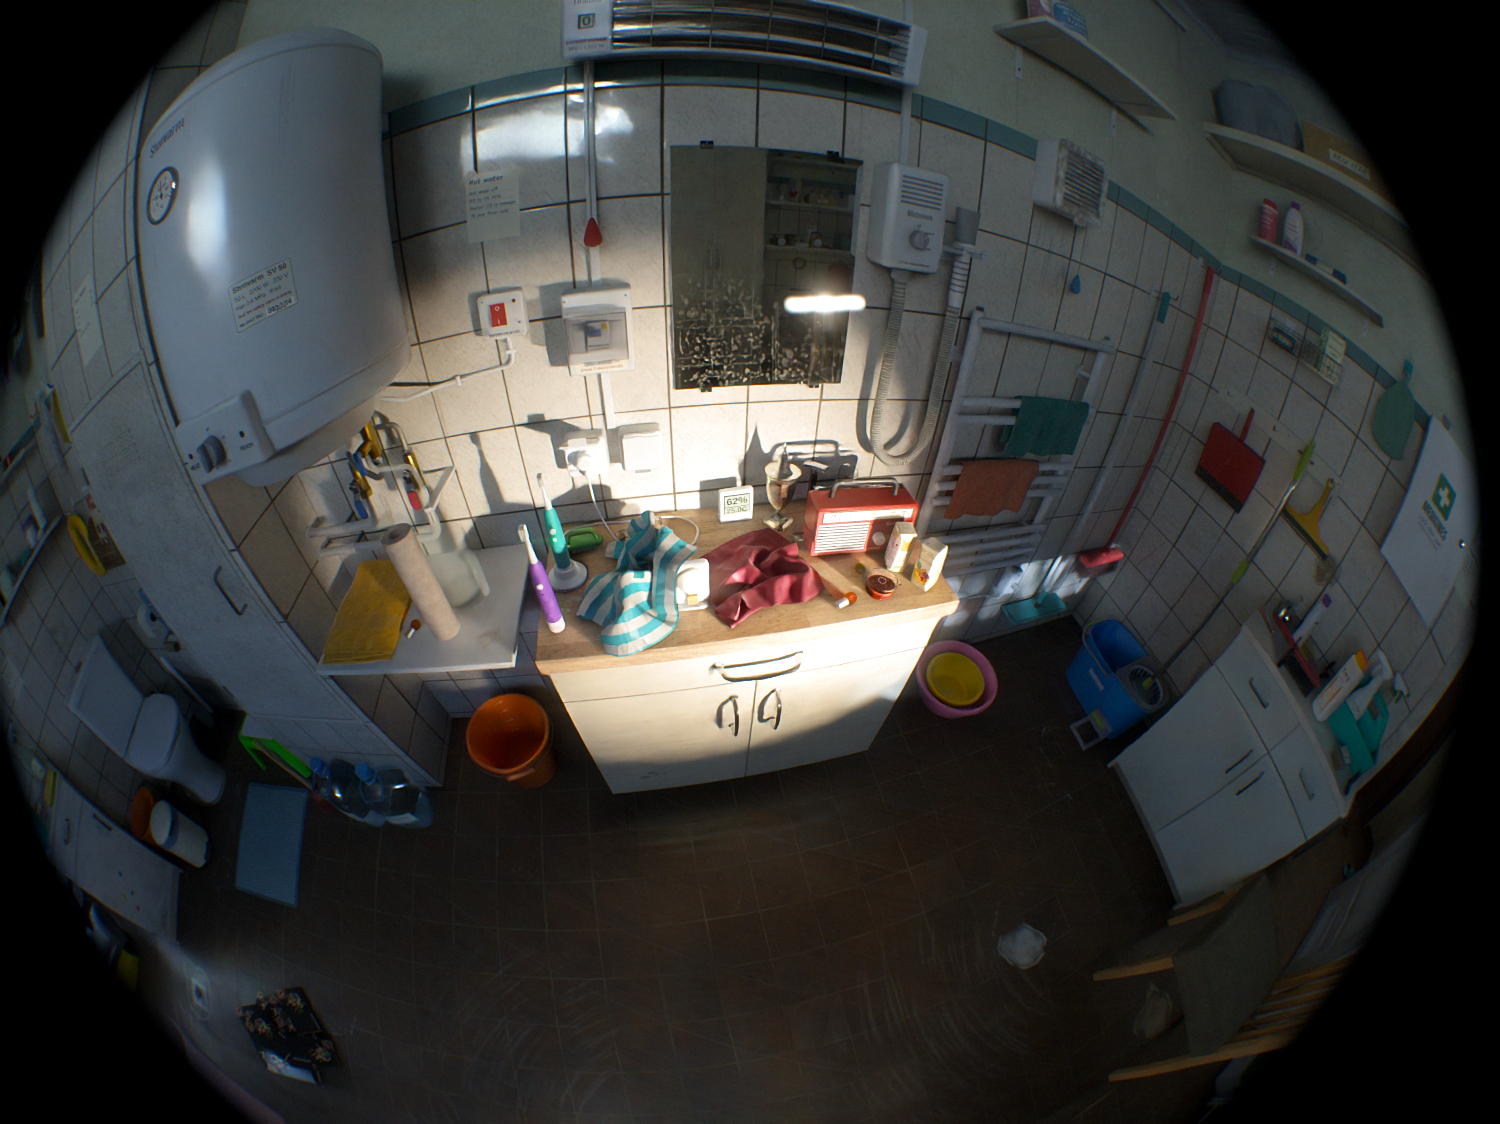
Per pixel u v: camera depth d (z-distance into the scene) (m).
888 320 0.841
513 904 0.989
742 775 1.282
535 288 0.684
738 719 0.948
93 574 0.550
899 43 0.402
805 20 0.376
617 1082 0.600
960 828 1.192
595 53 0.377
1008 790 1.270
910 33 0.371
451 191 0.527
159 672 0.943
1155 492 1.329
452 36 0.322
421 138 0.442
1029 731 1.436
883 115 0.558
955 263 0.708
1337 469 0.479
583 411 0.858
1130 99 0.396
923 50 0.395
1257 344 0.710
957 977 0.816
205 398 0.274
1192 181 0.560
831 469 1.062
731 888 1.092
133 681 0.738
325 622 0.831
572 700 0.870
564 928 0.959
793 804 1.297
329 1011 0.491
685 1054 0.692
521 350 0.750
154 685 0.886
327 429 0.446
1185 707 0.934
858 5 0.392
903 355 0.898
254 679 0.762
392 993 0.650
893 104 0.542
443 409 0.781
